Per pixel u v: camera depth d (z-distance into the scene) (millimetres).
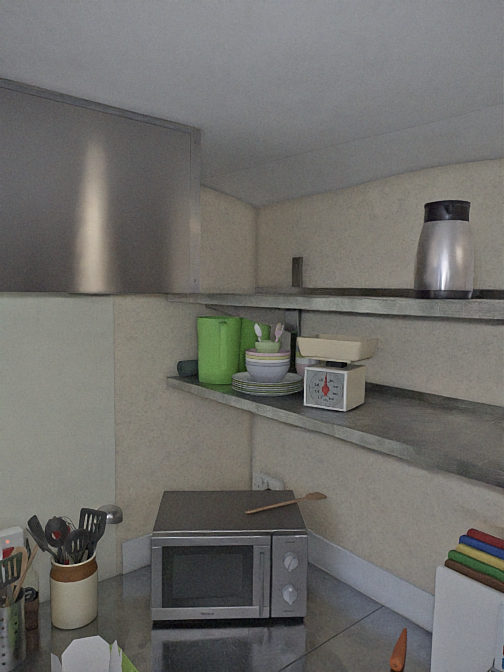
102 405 1604
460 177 1308
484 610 1098
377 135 1193
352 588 1632
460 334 1328
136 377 1674
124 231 1072
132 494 1701
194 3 655
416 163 1354
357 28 711
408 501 1475
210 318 1582
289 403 1351
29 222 951
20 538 1440
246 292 1938
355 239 1577
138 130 1073
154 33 734
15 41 765
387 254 1490
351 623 1460
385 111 1036
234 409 1949
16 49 791
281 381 1490
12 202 929
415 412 1273
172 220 1143
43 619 1455
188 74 873
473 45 754
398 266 1463
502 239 1234
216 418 1898
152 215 1110
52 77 894
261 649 1348
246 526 1482
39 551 1516
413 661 1313
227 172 1598
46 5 666
